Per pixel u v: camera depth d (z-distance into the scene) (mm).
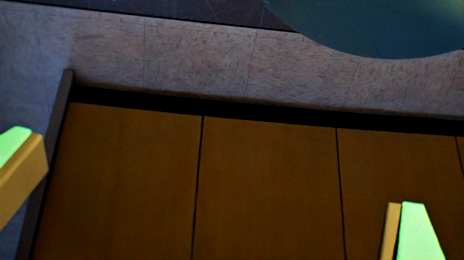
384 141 1969
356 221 1753
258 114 2033
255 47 1890
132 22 1814
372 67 1959
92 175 1716
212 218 1689
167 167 1778
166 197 1710
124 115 1878
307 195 1789
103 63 1925
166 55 1906
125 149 1796
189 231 1650
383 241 75
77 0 543
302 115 2059
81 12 1785
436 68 1969
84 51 1889
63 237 1570
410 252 73
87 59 1913
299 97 2044
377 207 1796
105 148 1786
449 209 1825
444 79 2005
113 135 1822
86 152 1765
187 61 1924
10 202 81
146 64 1931
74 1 544
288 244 1670
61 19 1801
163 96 2020
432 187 1873
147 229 1632
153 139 1837
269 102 2058
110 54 1899
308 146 1911
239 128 1917
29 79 1971
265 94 2031
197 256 1603
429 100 2071
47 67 1934
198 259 1597
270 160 1854
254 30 1844
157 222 1652
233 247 1638
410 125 2099
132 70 1947
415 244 74
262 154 1864
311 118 2056
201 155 1827
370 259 1674
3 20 1800
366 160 1908
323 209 1765
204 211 1700
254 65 1941
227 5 550
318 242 1688
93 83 1985
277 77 1979
